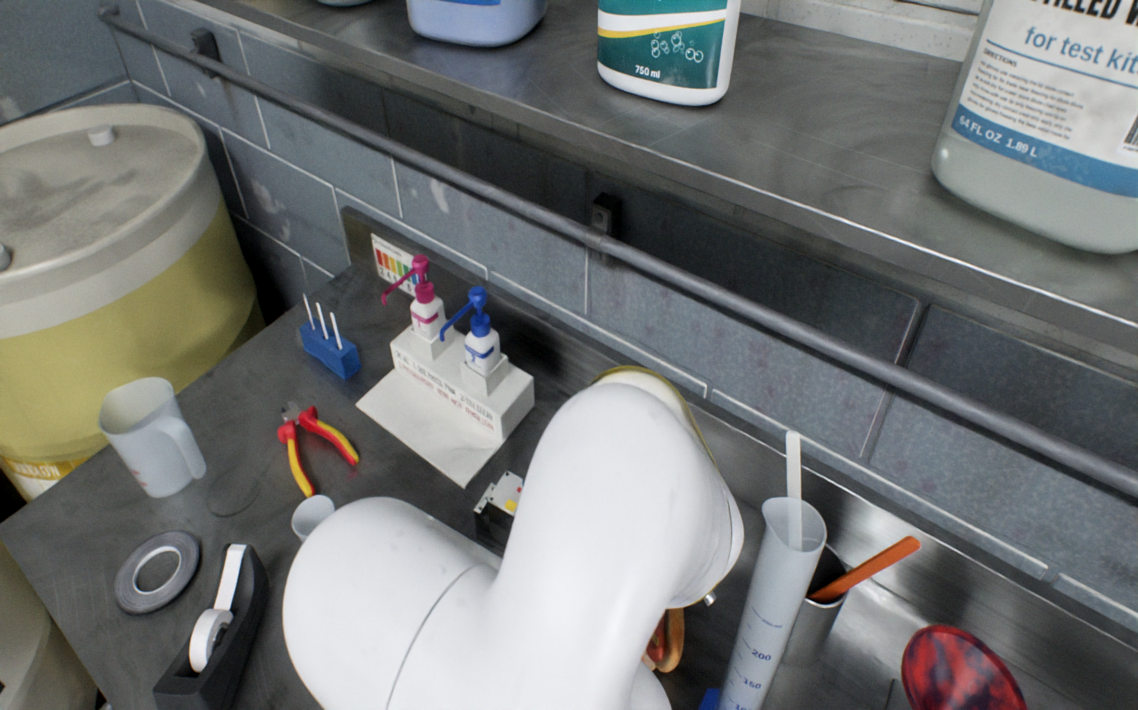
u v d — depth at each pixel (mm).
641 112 442
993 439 624
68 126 1381
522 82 480
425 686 230
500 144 861
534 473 248
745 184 375
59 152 1314
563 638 218
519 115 460
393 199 1081
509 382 931
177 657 666
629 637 221
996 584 668
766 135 416
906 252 335
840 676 695
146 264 1107
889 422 686
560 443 244
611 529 223
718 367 802
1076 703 674
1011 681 564
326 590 256
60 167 1270
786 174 381
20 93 1376
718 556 334
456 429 932
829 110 440
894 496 726
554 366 973
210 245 1242
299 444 925
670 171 403
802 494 779
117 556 805
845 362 633
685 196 716
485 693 222
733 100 453
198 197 1208
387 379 1003
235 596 726
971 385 613
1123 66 279
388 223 1125
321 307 1136
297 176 1252
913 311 616
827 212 353
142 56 1445
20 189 1213
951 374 620
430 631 239
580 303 907
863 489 734
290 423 909
